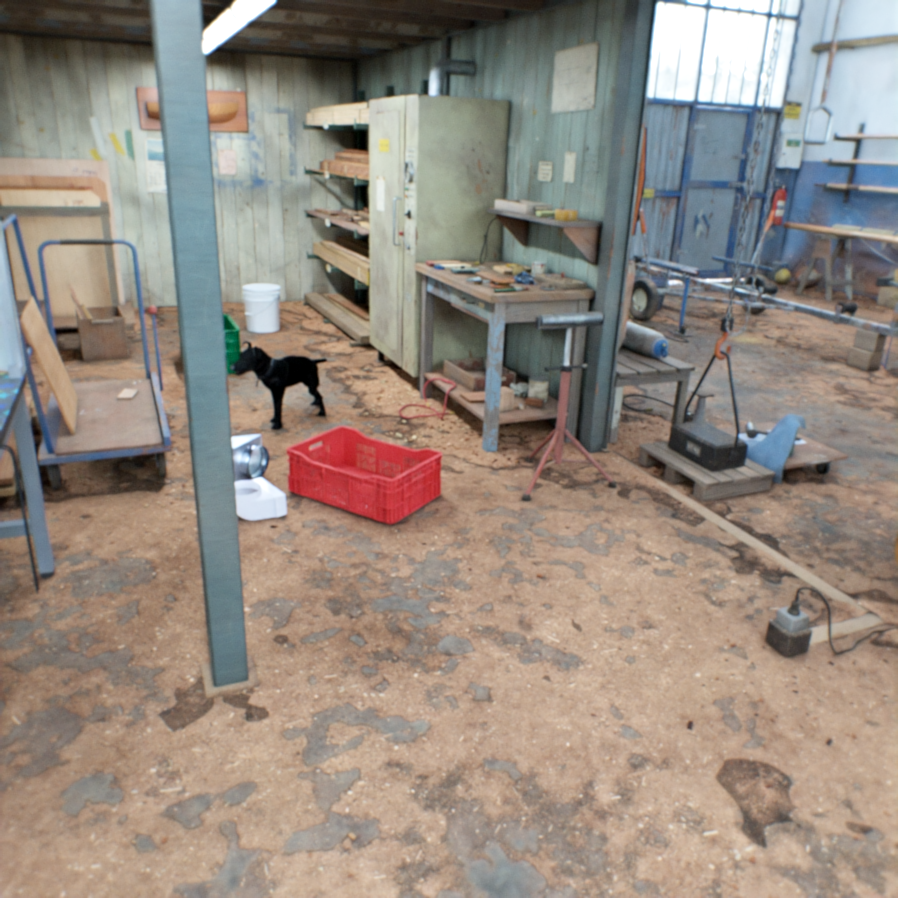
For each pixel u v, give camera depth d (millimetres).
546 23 4094
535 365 4611
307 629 2550
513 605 2731
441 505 3468
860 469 4069
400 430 4357
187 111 1710
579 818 1869
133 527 3164
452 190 4585
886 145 8848
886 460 4207
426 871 1717
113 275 6094
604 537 3240
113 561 2907
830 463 3948
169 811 1843
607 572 2970
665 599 2806
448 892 1671
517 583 2870
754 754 2093
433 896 1660
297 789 1920
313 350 5947
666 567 3024
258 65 6823
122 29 5666
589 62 3765
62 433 3544
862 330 5995
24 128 6311
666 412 4845
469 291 3926
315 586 2798
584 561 3043
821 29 9438
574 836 1820
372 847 1770
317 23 4944
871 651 2555
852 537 3327
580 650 2499
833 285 8932
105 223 5946
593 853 1778
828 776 2028
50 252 6218
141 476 3638
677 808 1910
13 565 2854
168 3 1627
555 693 2297
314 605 2683
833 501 3672
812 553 3177
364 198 7303
